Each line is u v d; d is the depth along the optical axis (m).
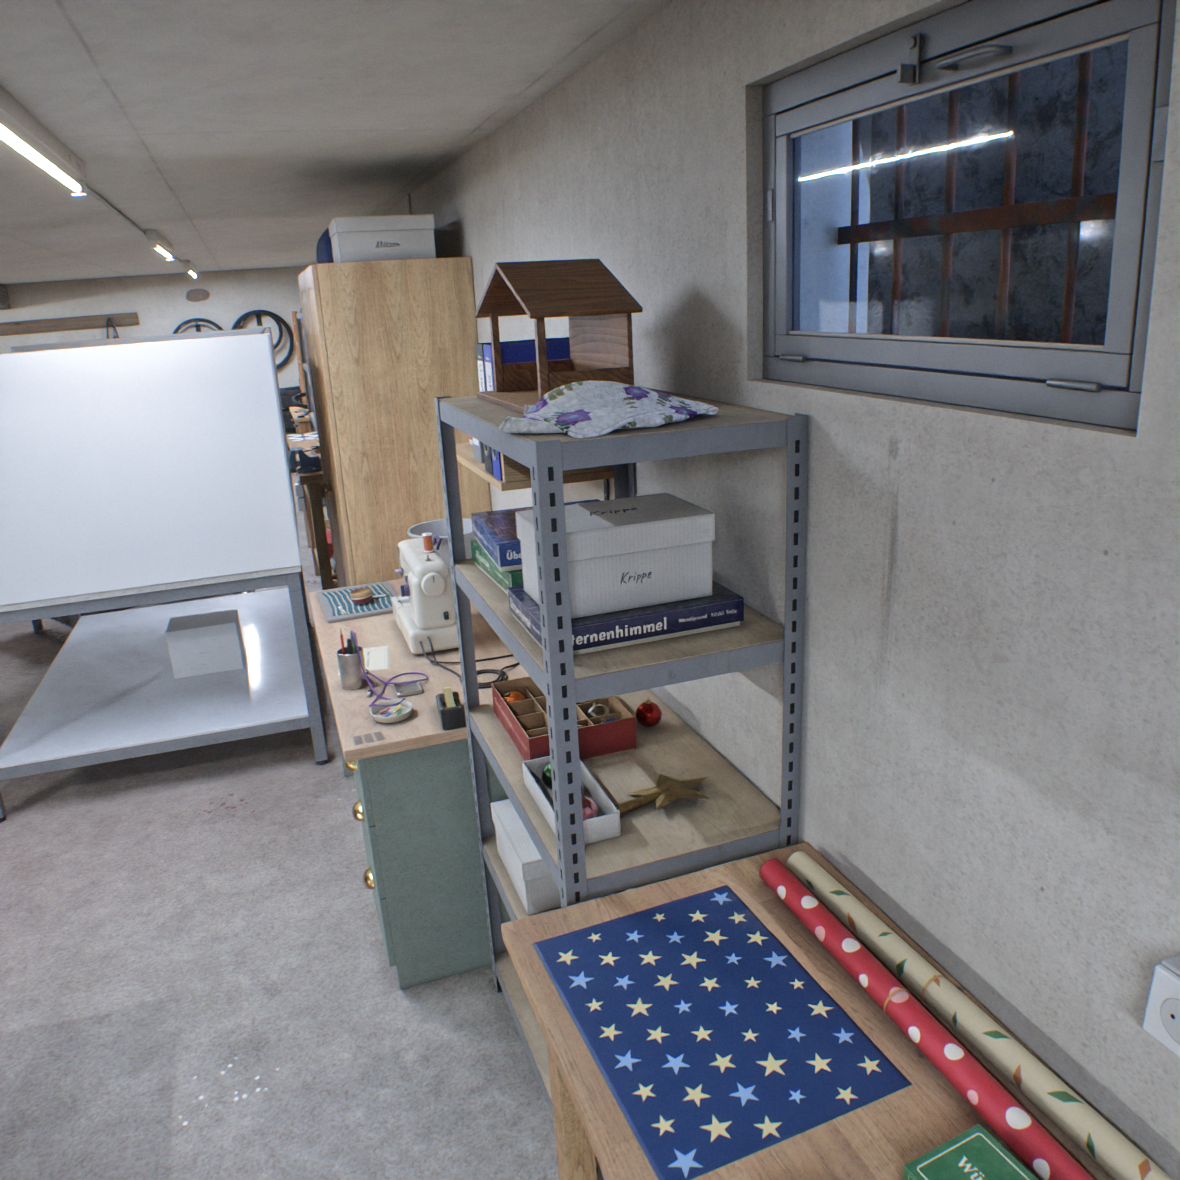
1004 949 1.190
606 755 1.956
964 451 1.133
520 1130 2.025
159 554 3.300
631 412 1.397
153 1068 2.227
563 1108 1.455
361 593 3.206
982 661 1.158
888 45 1.181
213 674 4.110
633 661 1.487
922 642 1.267
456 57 1.962
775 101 1.448
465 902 2.472
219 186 3.666
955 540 1.173
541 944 1.387
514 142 2.687
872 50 1.212
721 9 1.498
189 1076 2.201
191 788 3.596
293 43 1.772
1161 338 0.852
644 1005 1.254
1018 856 1.143
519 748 1.976
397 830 2.343
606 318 1.761
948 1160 0.940
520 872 2.013
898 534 1.282
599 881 1.554
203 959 2.620
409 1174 1.925
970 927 1.251
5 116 1.928
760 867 1.547
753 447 1.428
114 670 4.211
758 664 1.544
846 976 1.286
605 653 1.526
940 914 1.312
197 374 3.176
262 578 3.459
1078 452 0.968
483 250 3.211
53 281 9.657
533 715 2.046
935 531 1.207
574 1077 1.140
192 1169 1.945
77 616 4.971
